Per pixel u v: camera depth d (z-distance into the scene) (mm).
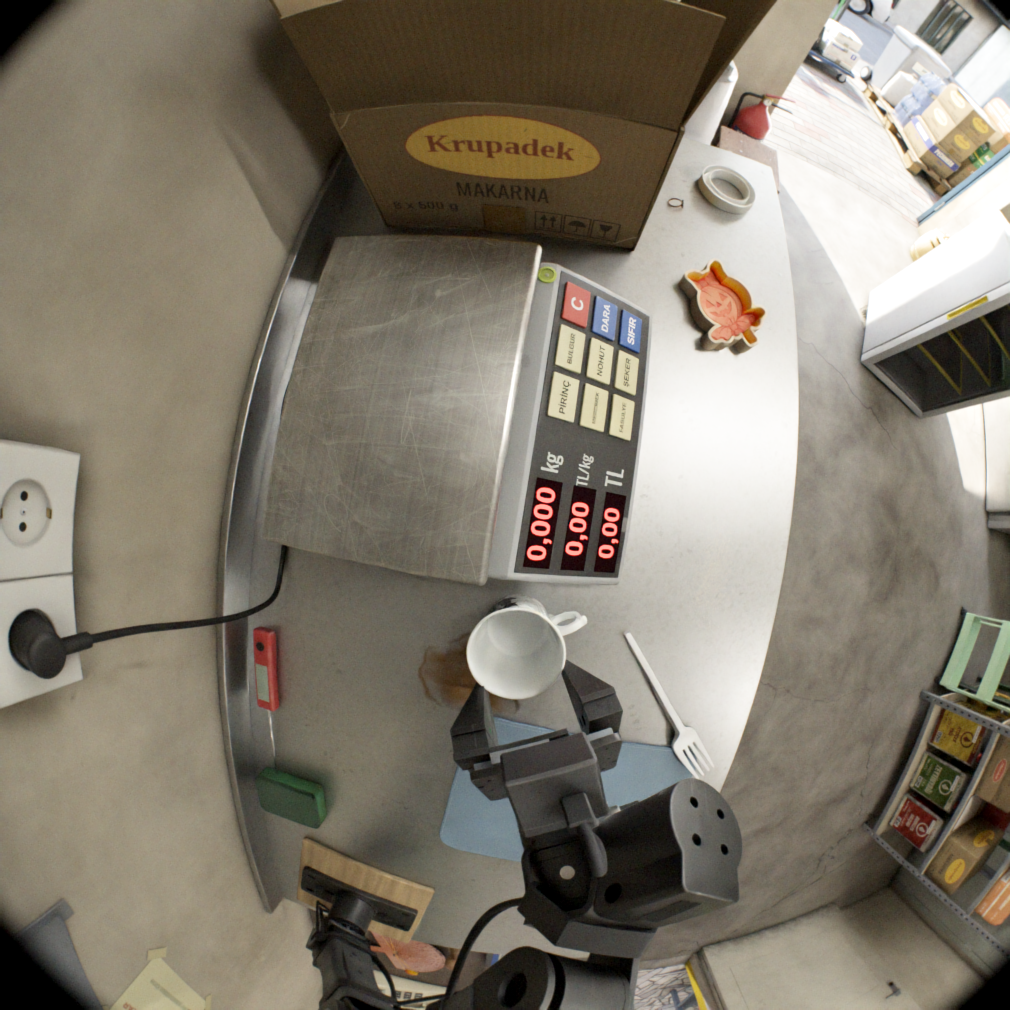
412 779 393
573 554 343
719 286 411
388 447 298
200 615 331
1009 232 421
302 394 302
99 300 160
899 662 1200
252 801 371
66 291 127
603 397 349
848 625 1217
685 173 426
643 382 377
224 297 299
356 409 300
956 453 1239
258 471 404
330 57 163
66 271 121
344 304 305
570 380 332
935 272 812
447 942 375
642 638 399
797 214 1302
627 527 373
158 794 219
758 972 789
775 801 1182
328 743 396
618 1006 77
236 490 368
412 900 372
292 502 298
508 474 318
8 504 99
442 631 402
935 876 506
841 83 1382
